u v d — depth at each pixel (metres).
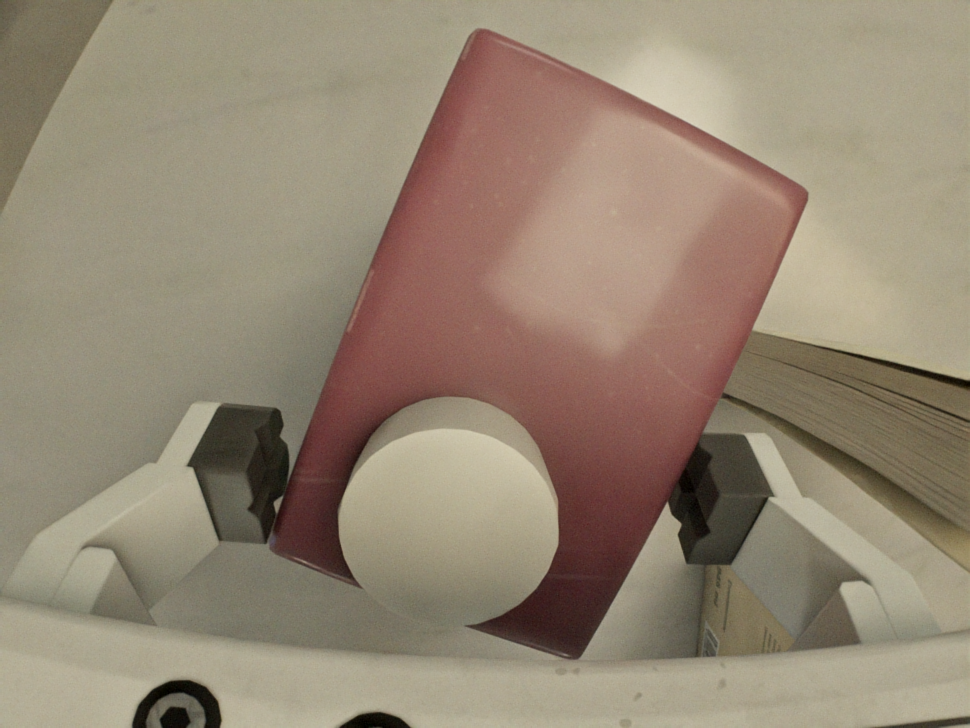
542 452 0.091
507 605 0.078
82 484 0.285
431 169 0.083
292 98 0.255
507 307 0.087
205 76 0.251
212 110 0.254
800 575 0.081
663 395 0.090
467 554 0.076
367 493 0.074
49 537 0.065
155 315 0.270
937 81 0.260
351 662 0.051
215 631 0.303
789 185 0.085
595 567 0.095
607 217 0.085
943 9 0.252
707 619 0.298
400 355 0.087
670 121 0.082
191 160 0.258
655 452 0.092
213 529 0.088
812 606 0.080
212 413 0.090
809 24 0.254
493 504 0.075
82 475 0.284
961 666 0.051
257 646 0.052
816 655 0.054
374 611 0.303
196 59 0.249
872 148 0.266
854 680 0.051
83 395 0.276
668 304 0.087
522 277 0.086
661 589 0.306
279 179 0.261
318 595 0.300
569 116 0.082
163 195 0.260
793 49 0.257
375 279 0.085
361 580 0.077
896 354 0.260
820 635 0.071
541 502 0.075
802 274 0.277
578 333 0.088
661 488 0.093
